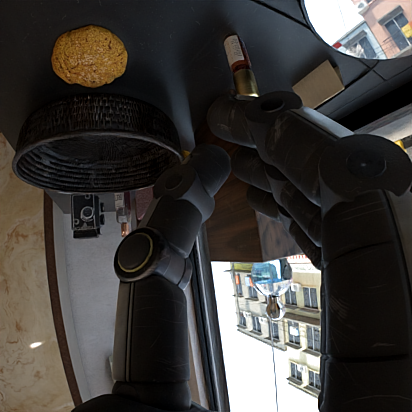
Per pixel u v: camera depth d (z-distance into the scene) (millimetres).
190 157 128
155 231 103
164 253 96
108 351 1234
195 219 114
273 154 74
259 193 135
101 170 487
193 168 120
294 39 213
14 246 894
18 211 931
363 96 328
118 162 491
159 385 67
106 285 1326
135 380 66
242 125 84
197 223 116
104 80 228
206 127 373
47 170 395
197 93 306
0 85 202
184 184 115
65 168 436
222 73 269
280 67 262
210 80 281
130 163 495
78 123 232
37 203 978
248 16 182
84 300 1252
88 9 149
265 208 133
